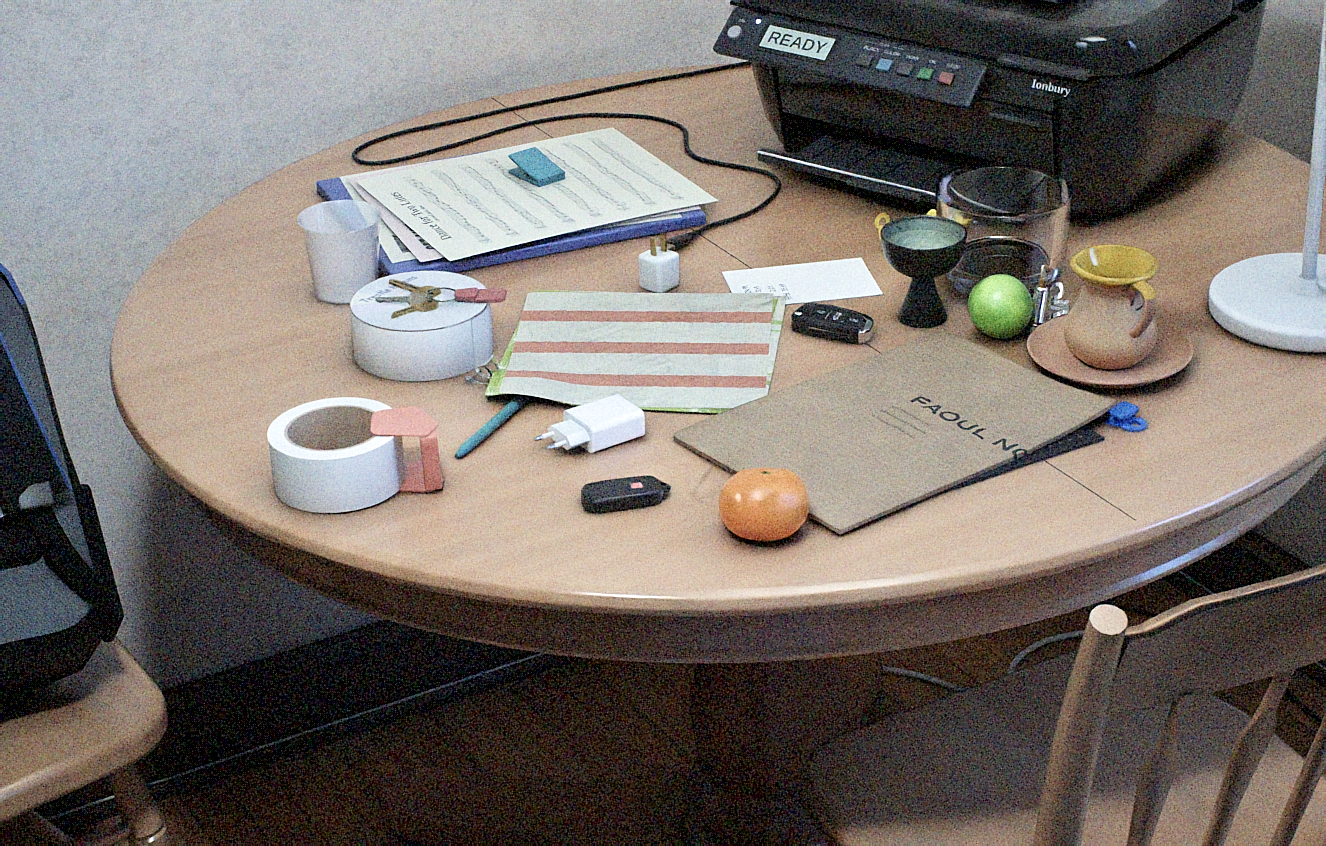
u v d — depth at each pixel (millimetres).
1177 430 2325
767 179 2804
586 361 2455
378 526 2219
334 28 2926
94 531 2506
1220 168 2799
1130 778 2394
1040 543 2171
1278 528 3344
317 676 3219
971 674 3345
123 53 2818
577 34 3079
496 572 2153
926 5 2652
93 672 2579
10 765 2453
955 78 2634
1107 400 2339
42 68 2782
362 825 3112
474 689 3331
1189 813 2349
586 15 3076
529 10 3036
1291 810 2178
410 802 2964
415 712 3299
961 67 2637
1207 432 2321
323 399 2305
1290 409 2352
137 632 3095
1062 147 2625
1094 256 2415
